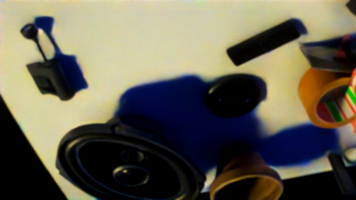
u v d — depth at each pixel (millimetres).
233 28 492
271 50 505
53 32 483
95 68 526
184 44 506
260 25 490
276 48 503
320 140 650
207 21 484
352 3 455
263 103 583
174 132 617
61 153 525
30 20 468
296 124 619
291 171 706
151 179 602
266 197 615
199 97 570
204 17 480
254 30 495
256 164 577
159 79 544
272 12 477
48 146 628
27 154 1699
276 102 583
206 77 545
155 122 591
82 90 551
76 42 496
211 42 506
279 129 624
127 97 563
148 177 557
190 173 567
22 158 1718
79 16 470
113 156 576
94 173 565
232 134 626
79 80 538
